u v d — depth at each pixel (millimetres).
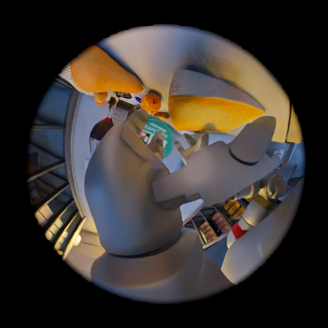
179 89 55
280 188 56
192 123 117
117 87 73
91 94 189
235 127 92
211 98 51
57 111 156
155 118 292
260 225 55
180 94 56
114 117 234
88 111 242
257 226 59
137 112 87
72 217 329
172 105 76
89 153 333
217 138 490
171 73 60
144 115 97
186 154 217
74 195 365
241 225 109
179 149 259
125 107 222
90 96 212
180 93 56
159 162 70
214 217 683
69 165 291
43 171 121
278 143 379
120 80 64
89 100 219
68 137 234
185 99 62
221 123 94
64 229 215
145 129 318
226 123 89
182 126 135
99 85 53
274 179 66
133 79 74
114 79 58
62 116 183
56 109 148
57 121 178
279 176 61
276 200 64
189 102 66
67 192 361
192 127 134
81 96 192
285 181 51
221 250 1159
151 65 53
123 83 71
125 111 238
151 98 112
